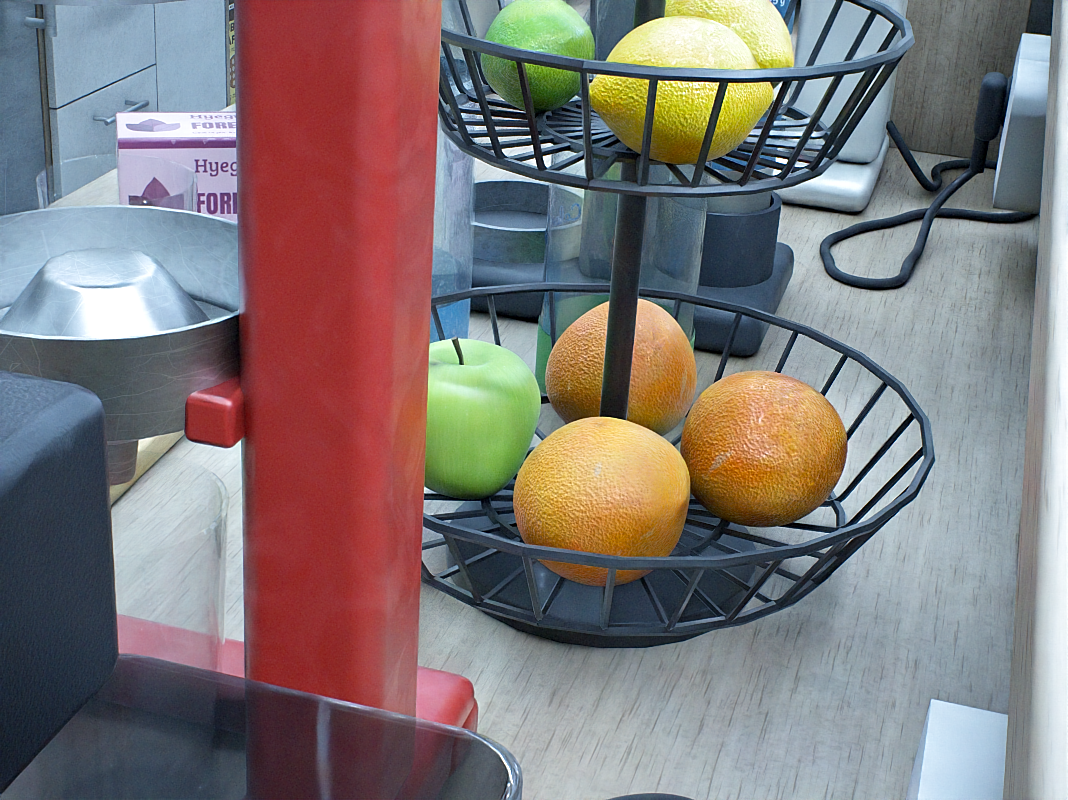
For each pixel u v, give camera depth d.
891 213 1.240
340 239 0.444
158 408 0.468
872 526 0.640
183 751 0.620
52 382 0.294
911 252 1.142
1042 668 0.252
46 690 0.291
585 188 0.606
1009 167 1.054
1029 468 0.352
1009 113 1.045
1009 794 0.255
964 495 0.842
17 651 0.279
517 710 0.655
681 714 0.660
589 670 0.683
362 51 0.422
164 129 1.051
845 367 0.978
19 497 0.271
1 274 0.531
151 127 1.053
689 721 0.656
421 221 0.467
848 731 0.657
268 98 0.433
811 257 1.143
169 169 1.040
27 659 0.283
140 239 0.547
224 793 0.600
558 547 0.647
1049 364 0.359
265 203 0.446
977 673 0.699
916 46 1.356
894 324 1.043
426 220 0.471
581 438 0.654
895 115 1.383
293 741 0.518
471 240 1.016
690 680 0.681
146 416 0.467
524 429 0.722
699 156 0.593
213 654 0.638
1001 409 0.939
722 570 0.696
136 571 0.729
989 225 1.229
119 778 0.603
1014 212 1.239
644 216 0.688
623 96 0.605
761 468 0.695
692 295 0.841
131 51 3.462
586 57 0.666
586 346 0.764
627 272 0.695
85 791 0.596
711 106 0.599
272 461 0.479
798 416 0.698
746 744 0.645
